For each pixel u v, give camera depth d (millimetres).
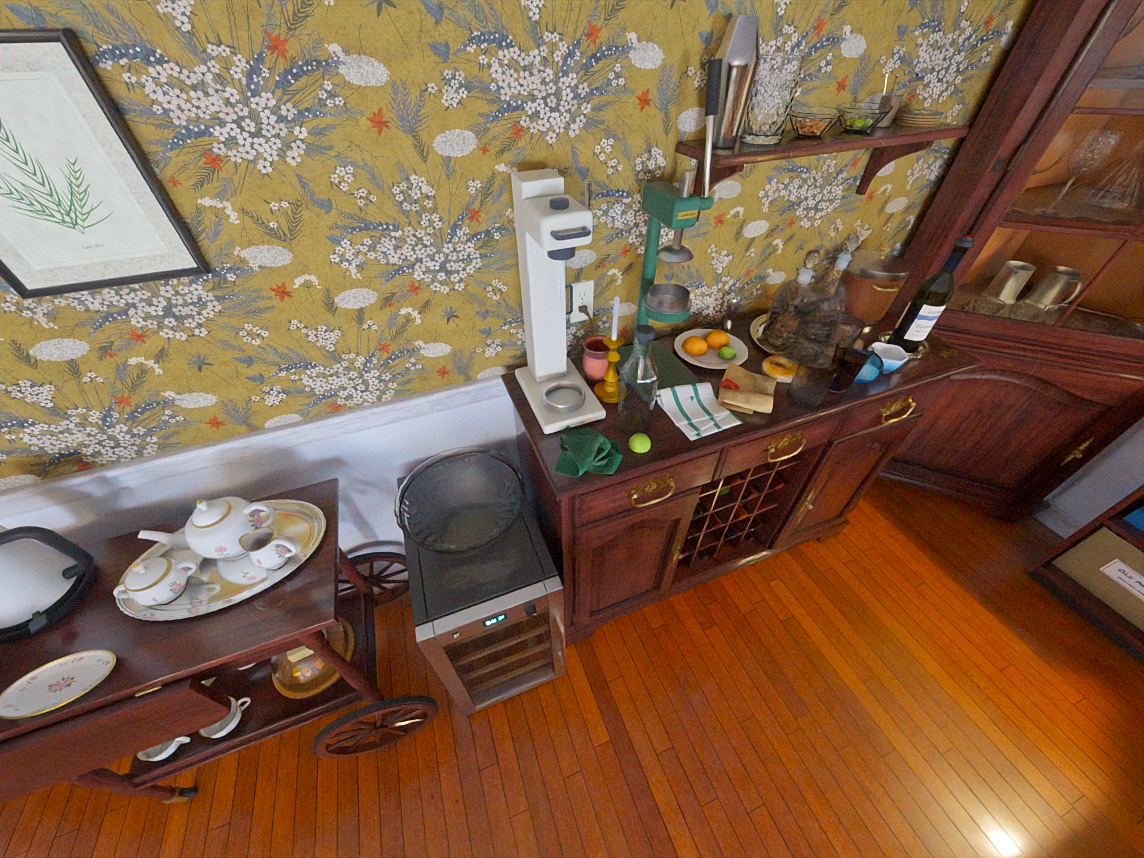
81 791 1269
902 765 1276
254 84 703
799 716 1370
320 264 903
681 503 1146
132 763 1126
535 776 1274
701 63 918
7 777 790
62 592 894
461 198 919
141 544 1018
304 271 901
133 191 720
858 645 1522
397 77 760
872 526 1876
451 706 1409
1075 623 1562
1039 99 1112
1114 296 1494
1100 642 1514
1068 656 1483
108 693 788
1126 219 1240
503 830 1189
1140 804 1203
